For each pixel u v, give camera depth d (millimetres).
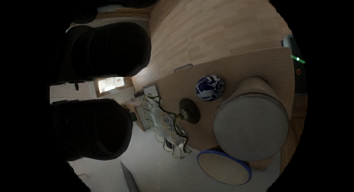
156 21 1492
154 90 514
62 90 678
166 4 1117
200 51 1082
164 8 1193
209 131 300
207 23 839
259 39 502
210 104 265
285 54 71
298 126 179
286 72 81
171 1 1014
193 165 310
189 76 294
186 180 239
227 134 93
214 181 201
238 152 83
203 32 936
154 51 1889
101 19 881
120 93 3800
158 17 1404
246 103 67
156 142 548
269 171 111
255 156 64
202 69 248
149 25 1723
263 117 56
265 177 102
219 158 196
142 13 1417
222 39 806
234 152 88
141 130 767
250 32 541
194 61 1212
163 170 309
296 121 224
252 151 67
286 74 82
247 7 403
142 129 718
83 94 1900
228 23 665
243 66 160
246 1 362
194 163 320
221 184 177
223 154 119
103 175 164
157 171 305
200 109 303
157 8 1316
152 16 1527
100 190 87
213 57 981
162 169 315
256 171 151
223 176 152
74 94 1229
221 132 99
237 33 651
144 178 262
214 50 936
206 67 236
